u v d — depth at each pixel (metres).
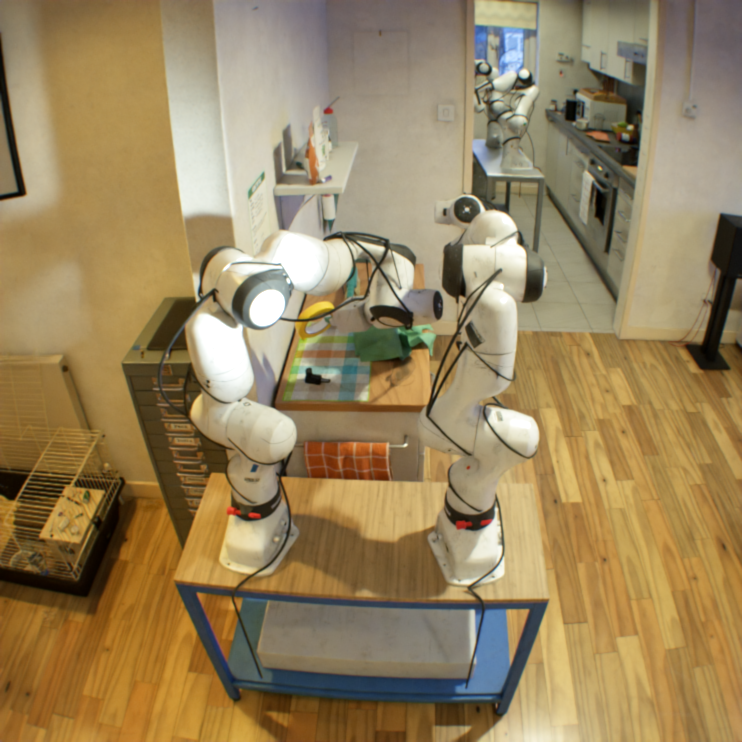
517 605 1.315
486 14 4.828
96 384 2.180
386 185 3.065
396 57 2.661
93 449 2.316
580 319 3.708
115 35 1.434
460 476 1.303
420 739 1.640
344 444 1.714
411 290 1.374
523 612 2.021
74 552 2.221
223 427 1.252
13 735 1.527
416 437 1.751
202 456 1.797
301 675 1.690
